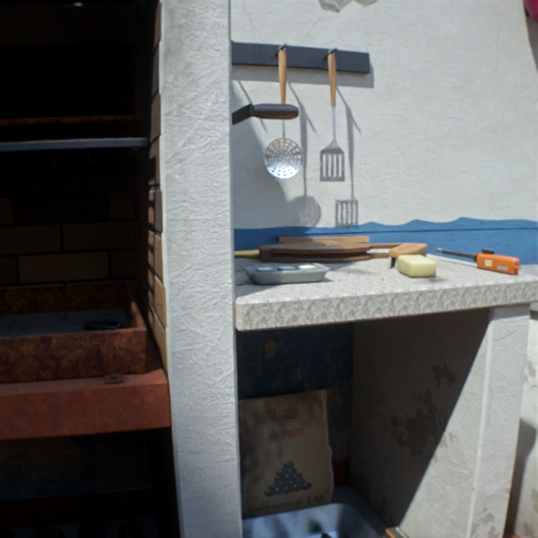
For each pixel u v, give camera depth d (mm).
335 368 1649
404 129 1615
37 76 1250
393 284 997
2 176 1255
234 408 904
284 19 1463
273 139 1501
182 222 840
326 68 1498
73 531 1422
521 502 1432
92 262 1350
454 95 1653
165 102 807
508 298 1028
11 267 1290
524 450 1429
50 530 1297
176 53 801
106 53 1289
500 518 1133
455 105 1659
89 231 1338
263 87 1473
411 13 1574
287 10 1462
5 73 1222
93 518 1385
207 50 815
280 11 1457
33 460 1414
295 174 1533
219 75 826
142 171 1072
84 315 1262
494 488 1111
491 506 1118
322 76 1518
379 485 1511
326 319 916
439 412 1221
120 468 1492
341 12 1509
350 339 1651
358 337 1611
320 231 1575
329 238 1526
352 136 1568
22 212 1282
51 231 1310
